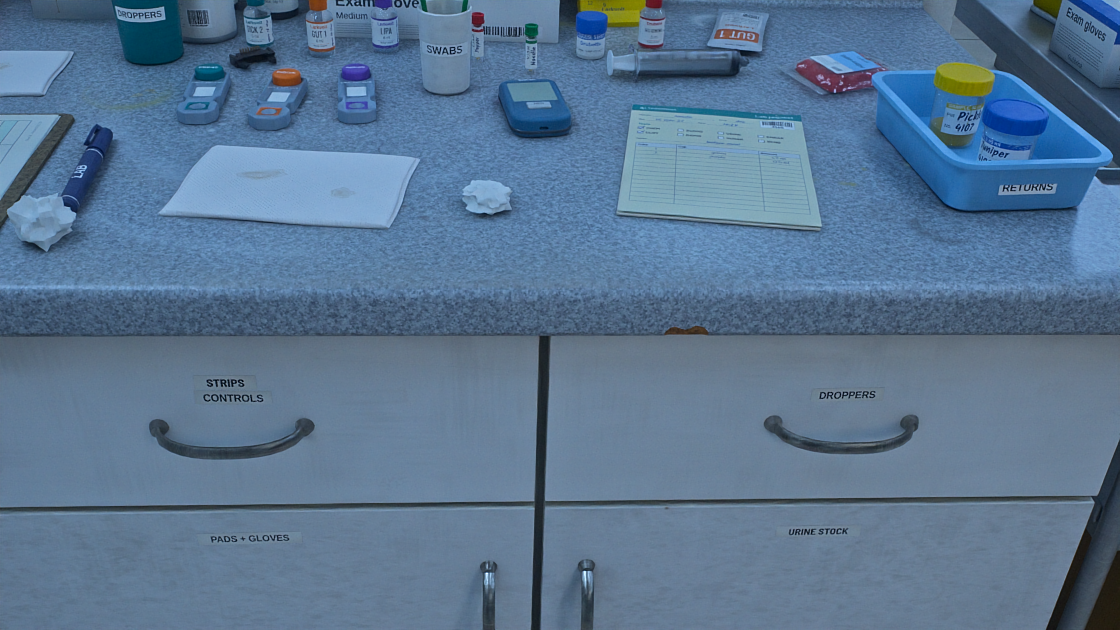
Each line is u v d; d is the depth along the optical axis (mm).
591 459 854
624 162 901
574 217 824
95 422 811
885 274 769
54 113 942
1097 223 843
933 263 784
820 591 945
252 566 896
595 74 1069
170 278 734
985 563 937
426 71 1004
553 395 819
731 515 893
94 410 805
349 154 890
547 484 865
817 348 808
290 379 799
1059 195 849
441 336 786
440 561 904
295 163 874
